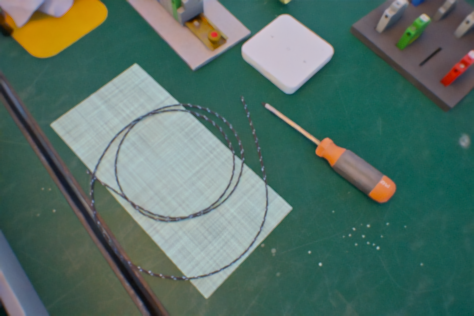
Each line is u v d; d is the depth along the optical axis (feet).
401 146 1.491
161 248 1.279
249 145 1.468
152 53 1.646
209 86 1.581
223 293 1.230
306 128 1.510
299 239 1.316
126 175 1.389
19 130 1.460
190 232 1.307
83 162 1.412
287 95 1.576
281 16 1.685
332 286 1.251
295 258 1.287
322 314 1.212
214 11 1.732
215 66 1.627
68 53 1.630
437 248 1.318
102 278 1.236
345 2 1.825
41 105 1.512
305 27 1.744
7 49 1.628
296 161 1.445
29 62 1.602
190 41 1.649
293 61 1.576
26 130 1.473
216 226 1.319
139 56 1.636
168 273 1.251
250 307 1.214
